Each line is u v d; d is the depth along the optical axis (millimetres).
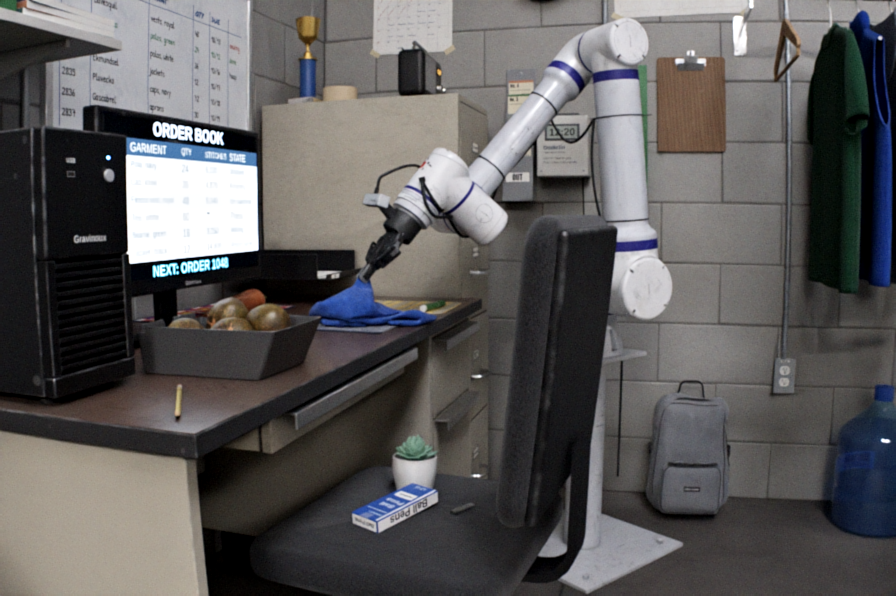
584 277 1093
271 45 2385
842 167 1840
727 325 2491
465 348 2103
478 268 2403
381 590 1084
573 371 1115
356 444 1856
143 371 1153
